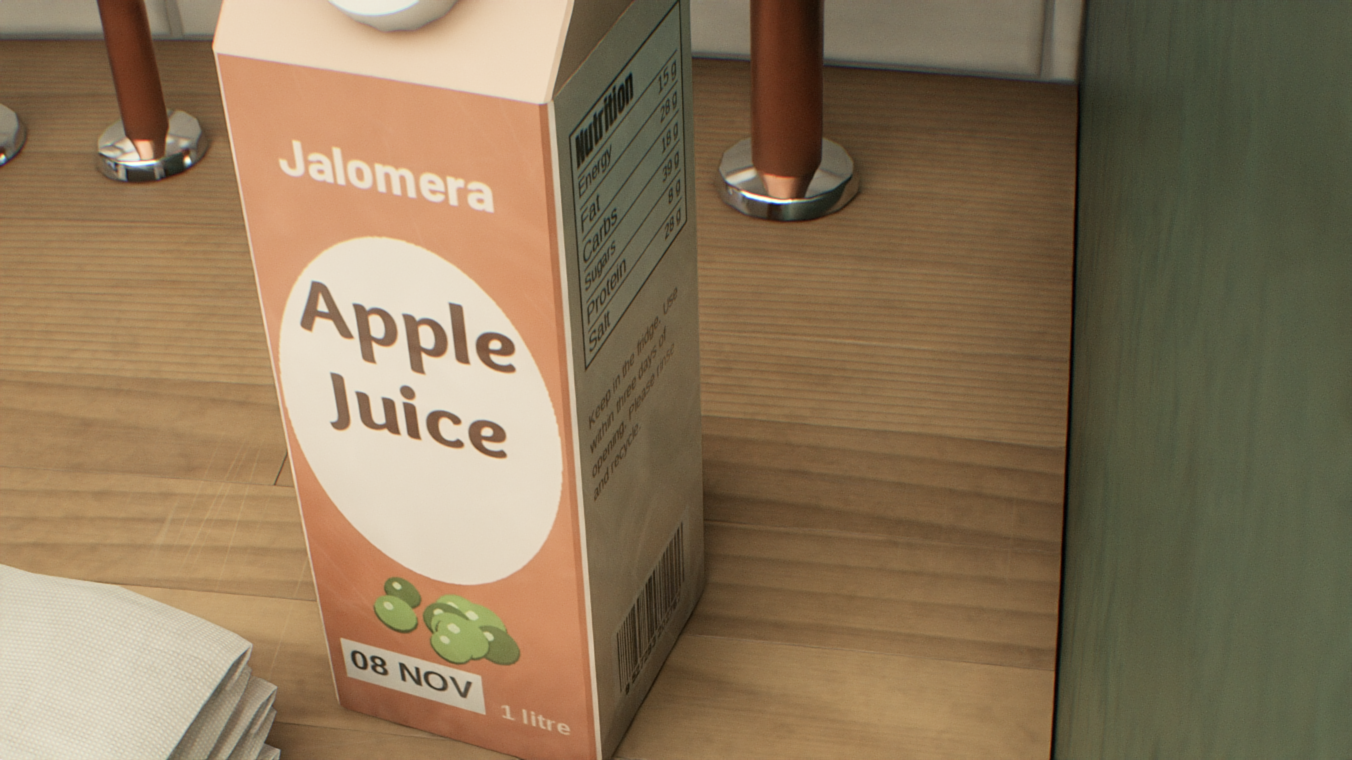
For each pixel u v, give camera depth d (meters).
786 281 0.647
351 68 0.393
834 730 0.528
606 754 0.519
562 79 0.384
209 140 0.718
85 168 0.712
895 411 0.605
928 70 0.721
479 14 0.384
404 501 0.474
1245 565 0.198
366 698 0.532
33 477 0.607
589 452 0.451
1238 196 0.226
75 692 0.462
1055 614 0.550
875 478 0.586
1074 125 0.698
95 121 0.731
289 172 0.417
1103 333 0.471
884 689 0.536
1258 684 0.183
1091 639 0.421
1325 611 0.152
